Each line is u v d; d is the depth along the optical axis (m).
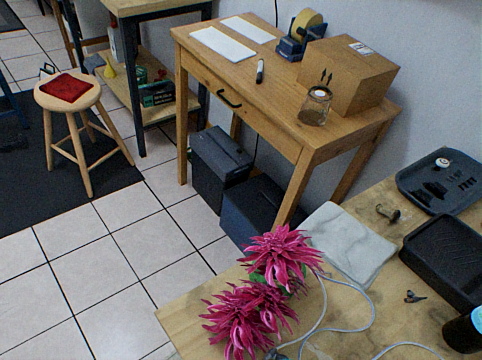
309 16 0.971
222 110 1.762
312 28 0.978
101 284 1.392
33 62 2.312
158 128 2.003
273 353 0.508
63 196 1.641
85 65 1.976
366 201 0.748
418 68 0.888
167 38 1.890
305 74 0.937
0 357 1.198
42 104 1.314
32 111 2.001
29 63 2.301
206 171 1.502
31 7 2.773
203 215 1.644
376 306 0.599
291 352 0.540
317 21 0.993
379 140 1.045
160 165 1.821
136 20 1.278
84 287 1.378
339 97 0.872
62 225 1.546
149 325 1.309
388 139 1.050
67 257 1.452
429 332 0.578
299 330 0.562
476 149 0.863
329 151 0.912
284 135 0.901
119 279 1.412
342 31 1.015
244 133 1.692
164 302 1.369
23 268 1.406
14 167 1.727
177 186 1.741
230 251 1.536
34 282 1.373
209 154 1.404
